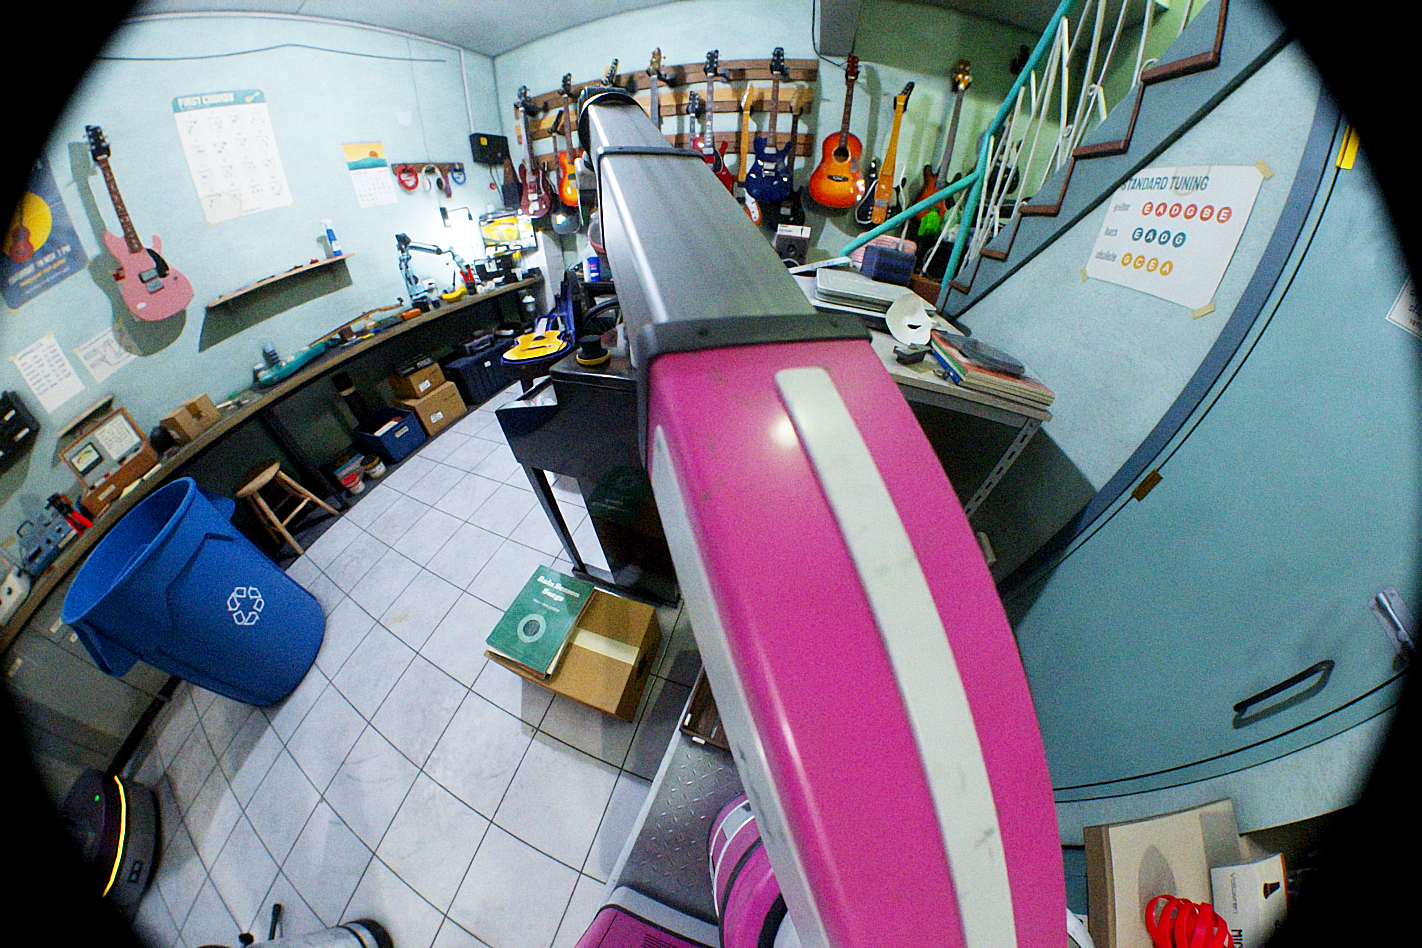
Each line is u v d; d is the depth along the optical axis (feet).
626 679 2.447
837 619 0.258
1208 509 0.843
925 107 4.388
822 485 0.304
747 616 0.248
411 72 3.733
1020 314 2.774
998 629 0.280
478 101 5.545
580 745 2.638
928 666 0.244
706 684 2.445
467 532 4.546
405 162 4.774
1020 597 2.262
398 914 1.158
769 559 0.268
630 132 0.752
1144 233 1.163
